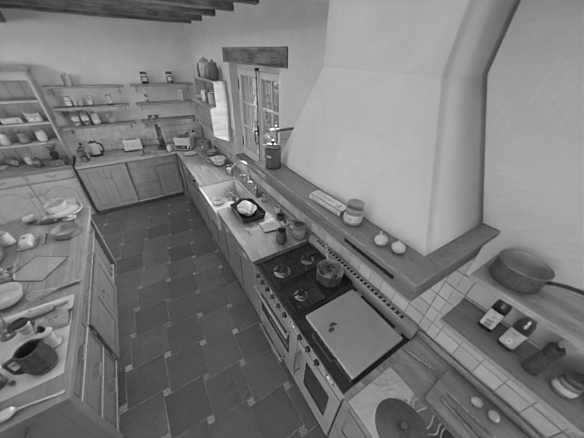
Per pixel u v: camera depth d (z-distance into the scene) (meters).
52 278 1.804
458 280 1.199
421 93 0.819
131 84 3.781
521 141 0.869
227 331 2.438
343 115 1.104
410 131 0.860
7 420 1.120
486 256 1.071
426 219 0.843
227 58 2.787
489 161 0.964
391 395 1.230
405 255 0.861
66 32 3.272
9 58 3.137
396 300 1.597
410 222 0.891
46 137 3.548
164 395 1.980
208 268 3.142
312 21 1.544
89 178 3.737
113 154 4.012
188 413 1.885
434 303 1.356
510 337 0.957
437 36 0.745
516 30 0.804
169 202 4.497
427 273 0.792
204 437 1.770
